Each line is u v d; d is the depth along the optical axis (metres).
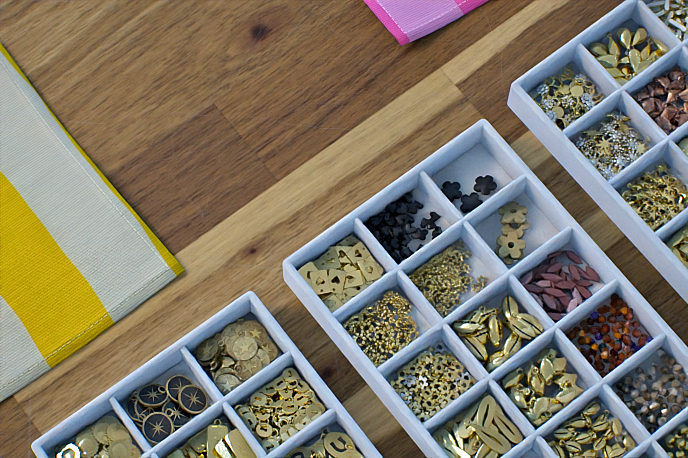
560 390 0.822
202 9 0.905
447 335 0.822
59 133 0.877
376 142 0.878
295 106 0.885
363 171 0.872
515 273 0.832
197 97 0.887
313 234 0.859
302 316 0.844
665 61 0.874
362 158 0.875
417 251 0.834
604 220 0.863
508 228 0.854
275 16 0.904
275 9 0.906
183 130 0.880
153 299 0.846
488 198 0.863
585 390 0.827
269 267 0.853
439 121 0.883
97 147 0.876
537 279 0.846
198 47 0.897
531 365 0.826
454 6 0.905
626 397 0.826
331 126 0.881
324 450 0.809
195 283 0.850
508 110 0.885
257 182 0.870
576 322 0.838
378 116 0.883
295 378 0.818
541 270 0.843
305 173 0.872
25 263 0.850
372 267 0.841
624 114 0.875
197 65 0.893
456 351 0.826
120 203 0.860
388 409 0.825
